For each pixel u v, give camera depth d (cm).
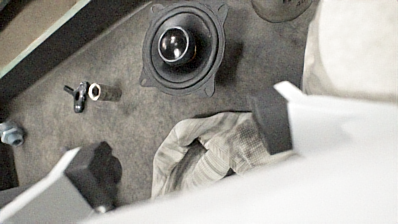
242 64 25.2
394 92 6.2
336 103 5.5
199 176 22.8
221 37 21.5
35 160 42.4
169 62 22.6
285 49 23.3
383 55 6.3
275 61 23.7
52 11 170.0
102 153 8.0
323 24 7.3
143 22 31.3
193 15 22.8
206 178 22.4
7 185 44.0
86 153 7.6
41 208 6.3
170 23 24.2
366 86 6.6
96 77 35.3
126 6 30.8
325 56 7.3
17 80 39.4
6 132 41.5
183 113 28.5
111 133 33.8
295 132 6.7
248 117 22.1
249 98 7.7
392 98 6.3
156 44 24.9
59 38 32.6
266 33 24.1
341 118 5.2
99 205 7.7
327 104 5.6
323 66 7.4
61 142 39.0
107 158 8.2
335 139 5.6
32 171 42.8
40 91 41.8
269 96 7.1
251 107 7.8
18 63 35.0
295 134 6.7
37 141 42.1
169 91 24.0
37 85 42.2
